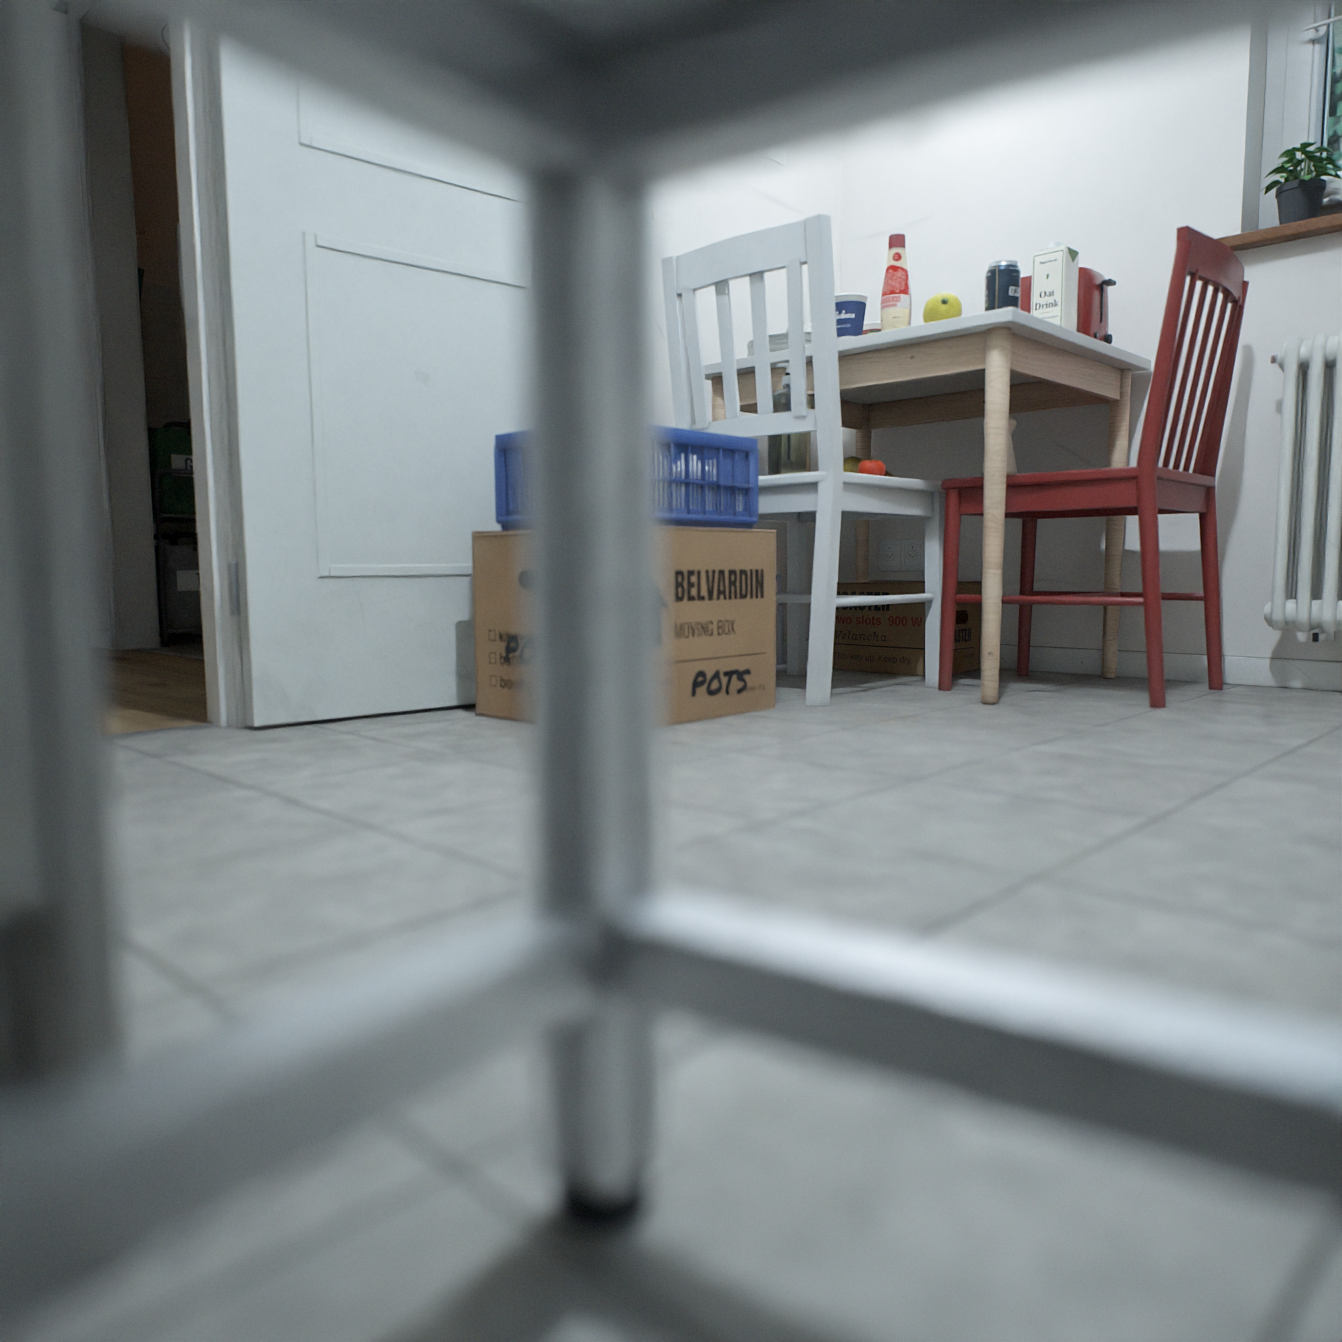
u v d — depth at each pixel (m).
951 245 2.725
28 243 0.362
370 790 1.282
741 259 2.026
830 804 1.190
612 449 0.390
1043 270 2.169
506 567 1.823
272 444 1.737
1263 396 2.250
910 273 2.814
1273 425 2.242
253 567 1.732
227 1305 0.387
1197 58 2.285
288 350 1.742
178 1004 0.655
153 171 4.141
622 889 0.411
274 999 0.662
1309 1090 0.272
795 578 2.565
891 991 0.338
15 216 0.359
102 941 0.395
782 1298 0.389
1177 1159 0.293
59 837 0.383
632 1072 0.434
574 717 0.402
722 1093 0.540
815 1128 0.506
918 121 0.338
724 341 2.103
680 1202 0.448
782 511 2.087
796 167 2.790
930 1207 0.443
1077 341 2.093
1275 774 1.340
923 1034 0.333
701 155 0.365
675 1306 0.385
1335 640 2.194
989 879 0.903
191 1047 0.296
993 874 0.918
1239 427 2.288
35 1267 0.236
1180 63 2.310
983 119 2.636
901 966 0.351
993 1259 0.410
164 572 3.685
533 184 0.390
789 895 0.863
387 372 1.860
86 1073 0.394
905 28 0.307
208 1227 0.433
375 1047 0.314
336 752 1.549
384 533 1.880
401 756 1.512
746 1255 0.413
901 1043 0.338
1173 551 2.404
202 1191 0.270
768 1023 0.367
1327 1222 0.431
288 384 1.746
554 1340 0.369
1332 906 0.826
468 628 2.008
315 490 1.787
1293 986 0.671
